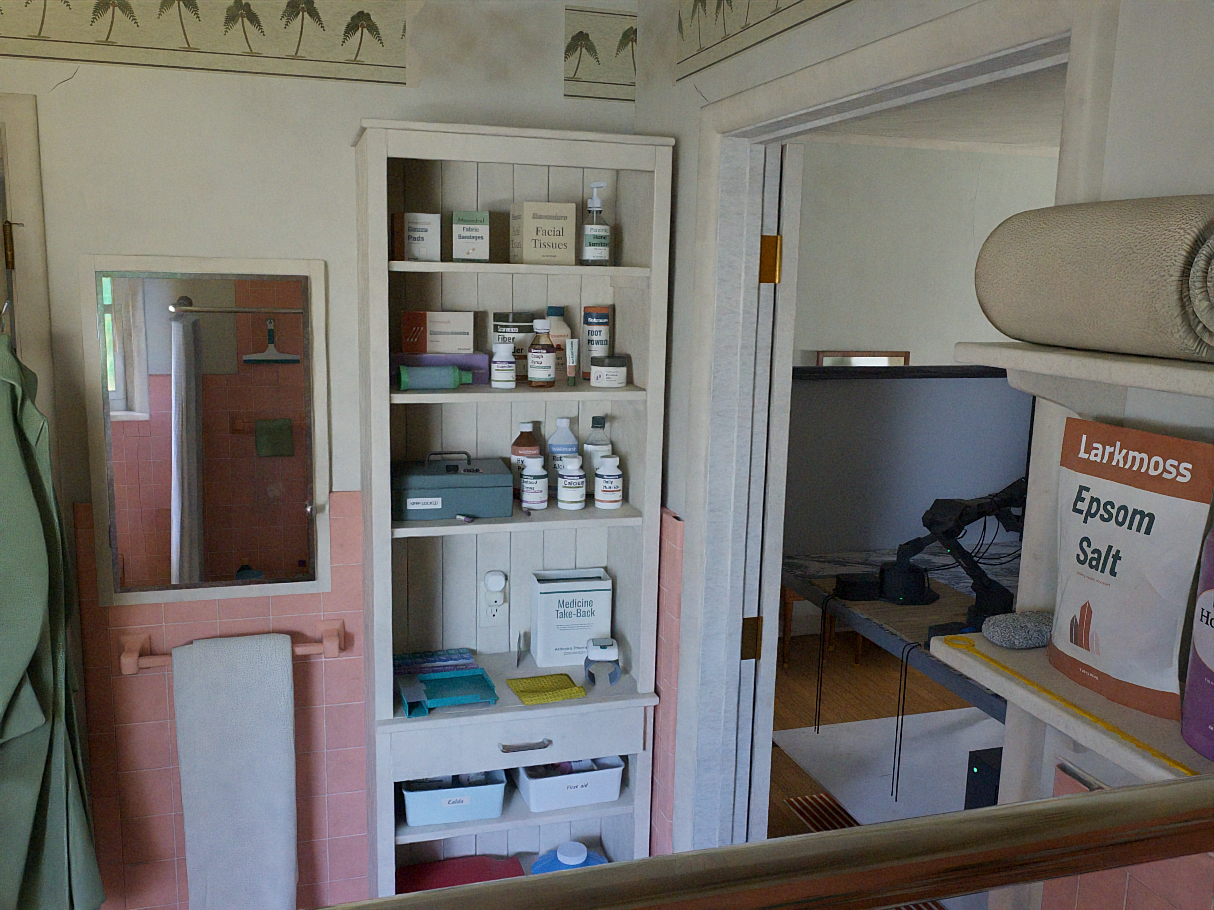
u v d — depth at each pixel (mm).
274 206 2191
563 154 2010
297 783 2397
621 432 2381
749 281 1962
